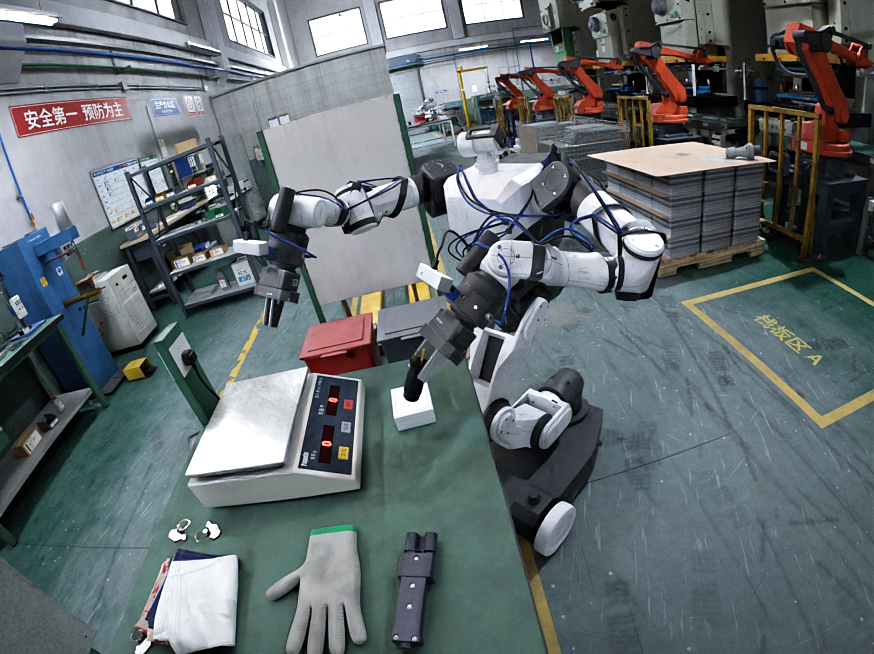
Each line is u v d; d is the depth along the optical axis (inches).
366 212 42.59
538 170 39.13
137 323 142.24
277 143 70.23
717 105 196.83
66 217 95.63
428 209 49.44
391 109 69.58
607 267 27.64
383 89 293.34
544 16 344.73
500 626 18.21
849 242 100.80
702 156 108.70
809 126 92.26
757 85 188.97
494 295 28.61
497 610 19.04
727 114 203.85
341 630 18.75
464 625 18.64
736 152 100.03
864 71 83.29
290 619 20.14
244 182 284.69
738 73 191.09
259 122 294.36
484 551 22.40
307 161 72.53
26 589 13.17
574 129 190.05
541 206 36.08
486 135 36.92
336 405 33.53
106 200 155.46
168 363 34.49
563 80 685.16
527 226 38.71
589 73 388.47
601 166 186.93
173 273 151.19
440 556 22.67
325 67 280.26
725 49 188.19
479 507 25.25
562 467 57.29
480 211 38.64
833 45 80.01
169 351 34.03
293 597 21.44
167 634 18.54
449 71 666.24
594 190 28.20
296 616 19.56
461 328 28.46
